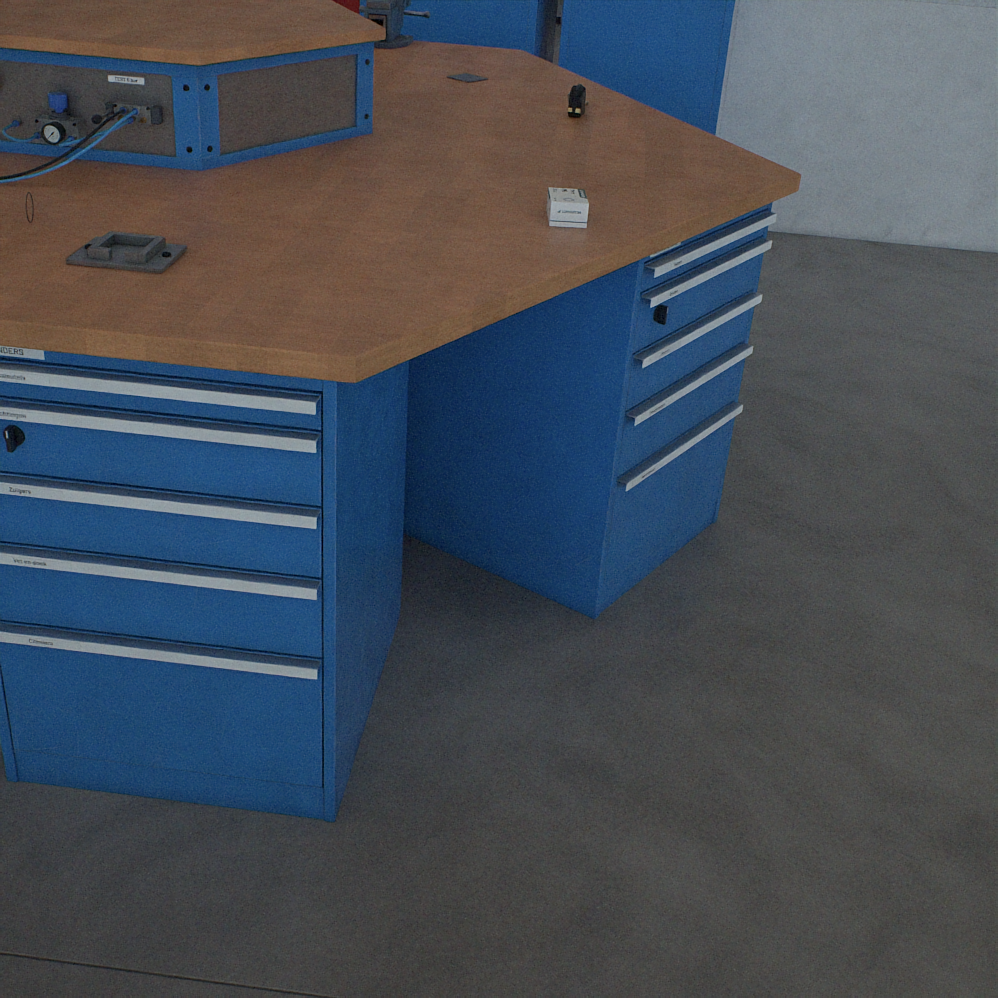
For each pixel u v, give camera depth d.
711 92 4.750
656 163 2.716
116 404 1.790
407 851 2.089
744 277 2.763
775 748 2.387
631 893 2.042
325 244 2.078
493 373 2.641
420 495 2.907
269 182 2.381
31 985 1.810
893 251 5.282
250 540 1.878
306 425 1.775
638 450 2.613
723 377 2.859
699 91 4.753
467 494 2.816
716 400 2.872
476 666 2.549
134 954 1.870
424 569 2.857
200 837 2.085
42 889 1.966
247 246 2.042
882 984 1.915
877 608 2.842
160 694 2.040
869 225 5.365
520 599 2.775
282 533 1.866
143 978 1.833
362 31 2.618
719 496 3.100
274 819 2.133
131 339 1.694
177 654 1.966
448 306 1.863
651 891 2.048
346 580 1.988
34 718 2.093
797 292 4.733
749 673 2.592
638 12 4.642
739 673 2.589
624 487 2.618
